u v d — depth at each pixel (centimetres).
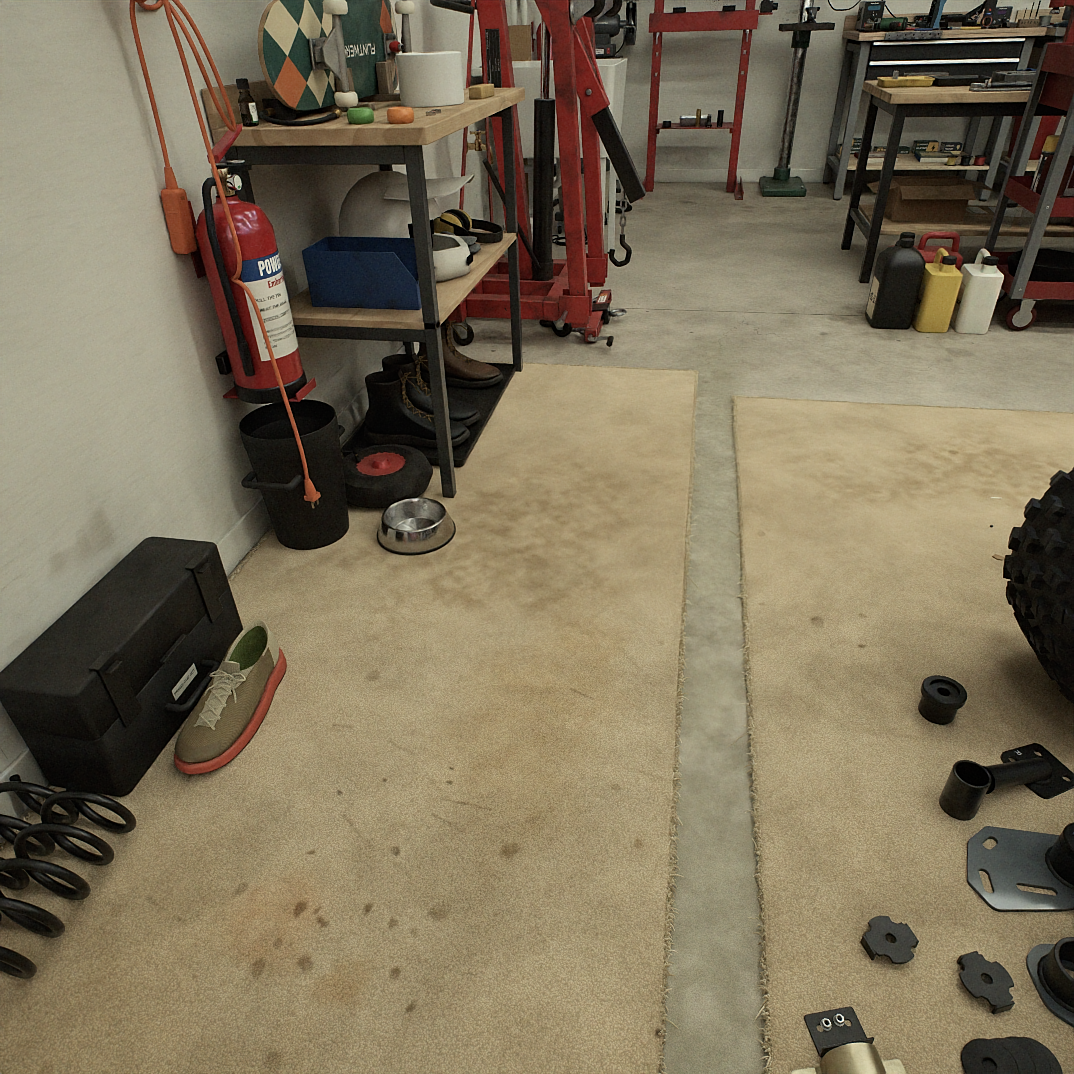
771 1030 92.6
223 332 156.3
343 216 194.2
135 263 137.3
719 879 109.3
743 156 543.7
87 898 109.1
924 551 172.3
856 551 173.1
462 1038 92.7
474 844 114.4
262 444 162.6
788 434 221.7
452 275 198.2
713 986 97.3
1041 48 478.7
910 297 284.9
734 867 110.8
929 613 154.8
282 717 136.6
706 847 113.6
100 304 130.0
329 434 168.1
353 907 106.8
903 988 95.9
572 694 139.2
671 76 525.0
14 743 120.2
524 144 330.3
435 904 106.8
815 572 167.1
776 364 267.2
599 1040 92.1
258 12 167.7
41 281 117.8
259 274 149.0
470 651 149.4
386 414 215.9
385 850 114.0
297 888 109.4
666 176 559.6
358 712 137.1
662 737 130.3
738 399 242.6
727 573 168.7
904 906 104.6
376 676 144.5
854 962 98.7
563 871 110.4
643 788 121.8
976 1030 91.8
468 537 182.4
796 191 501.0
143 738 125.5
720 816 117.9
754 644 148.7
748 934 102.7
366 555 177.5
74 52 120.2
